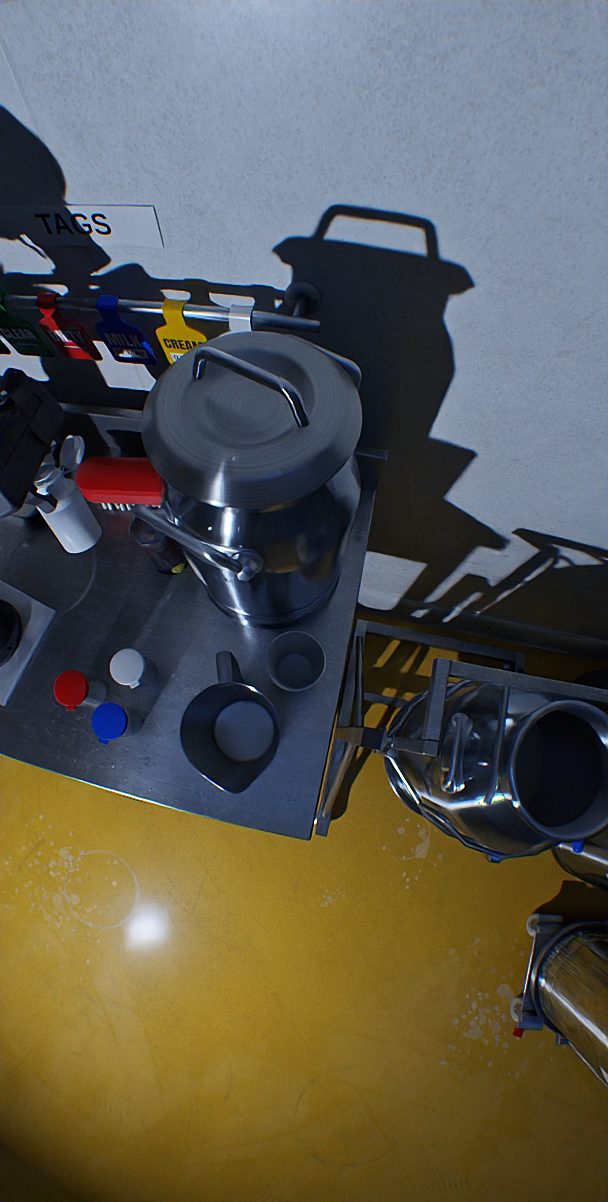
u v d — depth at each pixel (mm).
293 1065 1180
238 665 613
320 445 334
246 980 1265
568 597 1153
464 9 218
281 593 511
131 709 653
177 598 703
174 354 556
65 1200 1015
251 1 234
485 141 293
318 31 246
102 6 243
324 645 682
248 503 335
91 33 259
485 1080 1152
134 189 385
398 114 289
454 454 712
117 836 1398
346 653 679
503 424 615
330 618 694
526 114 267
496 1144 1082
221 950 1294
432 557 1118
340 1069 1175
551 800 891
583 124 262
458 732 710
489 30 226
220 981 1263
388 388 605
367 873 1370
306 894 1350
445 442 689
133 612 696
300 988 1258
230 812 611
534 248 366
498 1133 1094
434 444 700
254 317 470
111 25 254
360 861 1381
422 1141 1095
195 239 434
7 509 424
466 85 260
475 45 235
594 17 203
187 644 682
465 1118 1115
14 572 716
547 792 924
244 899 1345
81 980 1251
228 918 1326
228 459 329
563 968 1068
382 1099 1142
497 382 543
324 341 548
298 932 1313
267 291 488
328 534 435
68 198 400
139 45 266
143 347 550
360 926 1318
